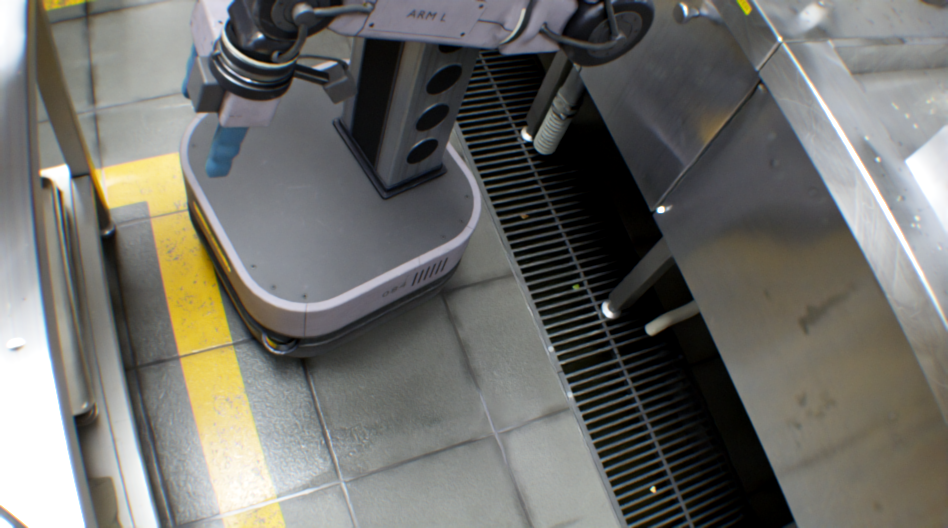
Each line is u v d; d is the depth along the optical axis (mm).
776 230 934
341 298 1118
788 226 912
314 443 1263
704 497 1533
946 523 748
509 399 1395
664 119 1096
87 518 435
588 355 1480
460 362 1402
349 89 606
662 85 1079
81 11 1527
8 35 556
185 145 1161
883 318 799
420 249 1189
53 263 1005
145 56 1518
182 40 1562
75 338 966
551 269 1547
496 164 1637
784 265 935
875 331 813
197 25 588
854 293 833
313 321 1133
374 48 1020
